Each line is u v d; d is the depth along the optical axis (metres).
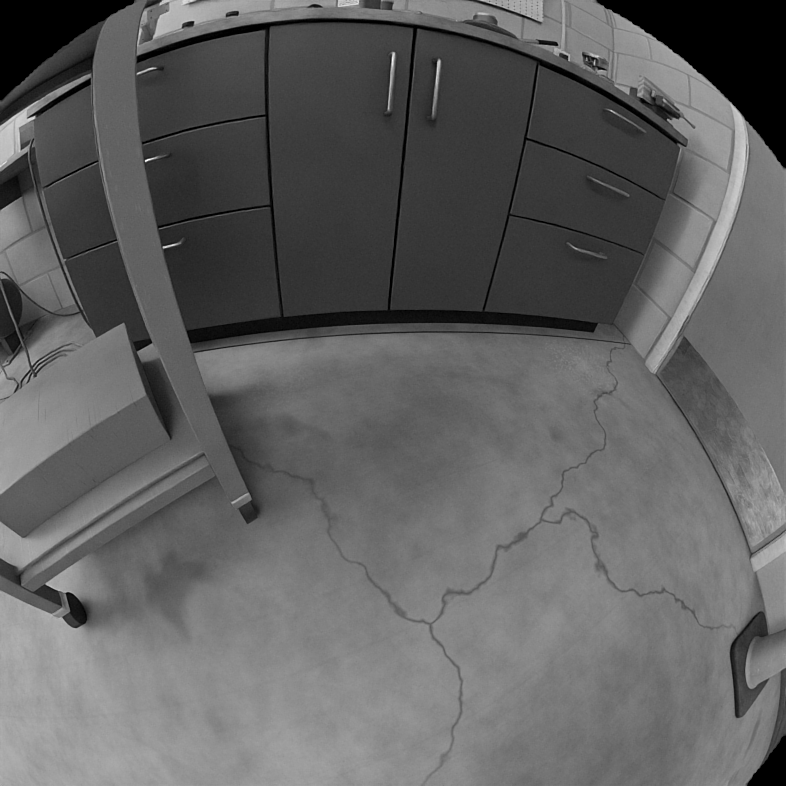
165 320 0.295
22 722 0.302
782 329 0.407
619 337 1.153
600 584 0.591
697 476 0.763
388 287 0.859
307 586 0.589
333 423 0.800
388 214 0.689
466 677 0.500
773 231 0.289
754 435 0.595
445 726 0.449
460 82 0.414
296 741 0.426
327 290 0.841
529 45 0.290
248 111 0.433
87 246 0.562
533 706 0.459
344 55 0.355
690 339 0.819
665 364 0.968
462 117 0.489
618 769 0.345
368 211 0.678
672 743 0.342
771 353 0.477
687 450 0.822
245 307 0.837
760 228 0.343
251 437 0.768
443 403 0.853
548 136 0.506
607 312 0.974
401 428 0.801
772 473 0.522
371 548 0.636
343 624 0.553
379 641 0.538
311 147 0.531
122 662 0.460
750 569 0.564
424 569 0.616
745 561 0.582
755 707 0.284
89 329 1.042
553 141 0.516
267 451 0.749
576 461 0.772
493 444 0.788
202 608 0.547
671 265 0.807
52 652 0.431
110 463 0.426
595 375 0.978
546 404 0.877
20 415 0.377
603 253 0.769
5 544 0.348
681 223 0.679
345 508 0.681
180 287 0.742
